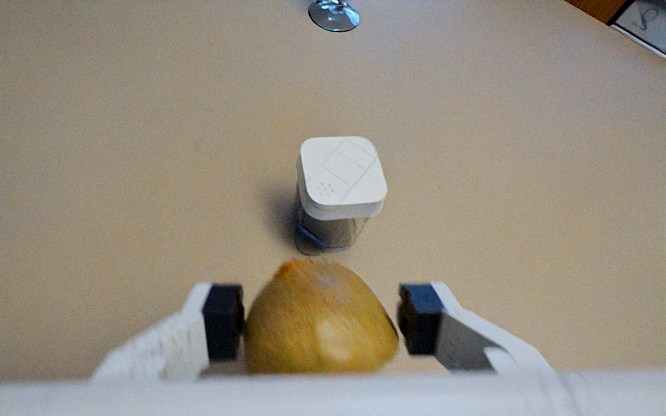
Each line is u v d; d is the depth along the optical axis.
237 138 0.322
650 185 0.376
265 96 0.351
